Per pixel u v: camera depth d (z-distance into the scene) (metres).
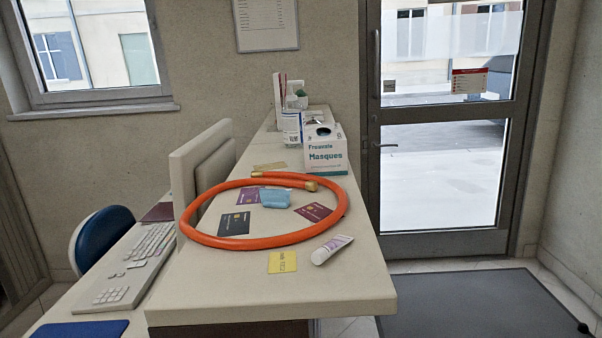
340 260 0.467
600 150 1.605
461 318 1.691
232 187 0.738
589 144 1.667
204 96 1.806
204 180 0.802
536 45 1.757
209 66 1.756
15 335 1.780
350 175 0.776
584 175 1.710
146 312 0.401
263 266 0.465
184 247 0.525
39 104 1.944
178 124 1.856
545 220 2.027
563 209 1.872
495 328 1.620
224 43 1.719
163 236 1.172
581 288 1.764
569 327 1.599
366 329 1.669
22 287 1.965
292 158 0.927
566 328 1.595
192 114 1.838
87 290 0.961
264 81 1.781
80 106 1.948
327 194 0.682
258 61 1.748
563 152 1.846
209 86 1.789
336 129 0.854
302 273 0.445
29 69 1.859
